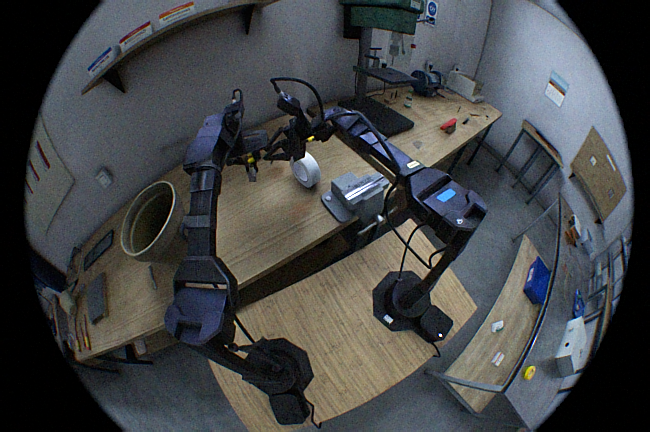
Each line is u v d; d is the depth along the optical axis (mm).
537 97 1147
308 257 1264
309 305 540
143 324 340
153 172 695
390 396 801
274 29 592
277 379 285
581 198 905
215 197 253
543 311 367
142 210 414
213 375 833
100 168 424
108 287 369
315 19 637
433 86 1221
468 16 918
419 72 1098
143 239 404
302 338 478
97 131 325
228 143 291
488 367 658
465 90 1357
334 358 441
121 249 488
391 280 576
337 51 851
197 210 233
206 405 638
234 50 575
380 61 1011
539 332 304
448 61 1382
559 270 438
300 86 916
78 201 349
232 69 640
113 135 414
